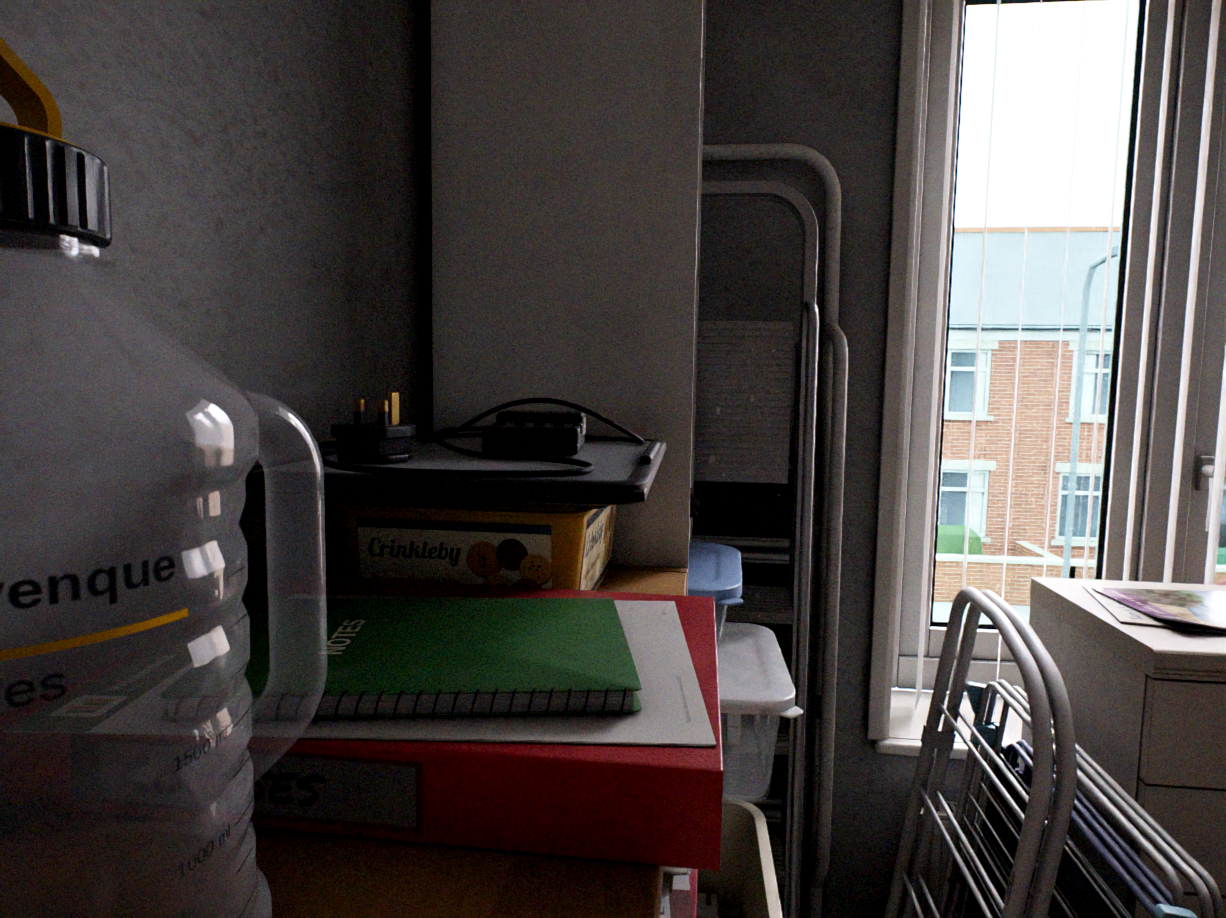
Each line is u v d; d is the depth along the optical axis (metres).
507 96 0.792
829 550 1.333
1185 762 0.991
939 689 1.354
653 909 0.283
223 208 0.496
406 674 0.359
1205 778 0.990
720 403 1.274
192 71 0.463
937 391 1.596
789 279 1.450
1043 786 0.956
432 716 0.335
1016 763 1.340
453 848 0.318
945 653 1.348
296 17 0.576
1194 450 1.630
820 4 1.400
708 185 1.255
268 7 0.540
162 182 0.440
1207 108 1.456
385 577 0.588
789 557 1.327
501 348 0.816
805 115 1.421
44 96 0.199
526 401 0.658
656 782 0.304
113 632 0.171
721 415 1.276
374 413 0.732
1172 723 0.988
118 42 0.404
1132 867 0.966
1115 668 1.075
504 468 0.506
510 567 0.572
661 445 0.703
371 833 0.321
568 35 0.779
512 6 0.783
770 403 1.266
